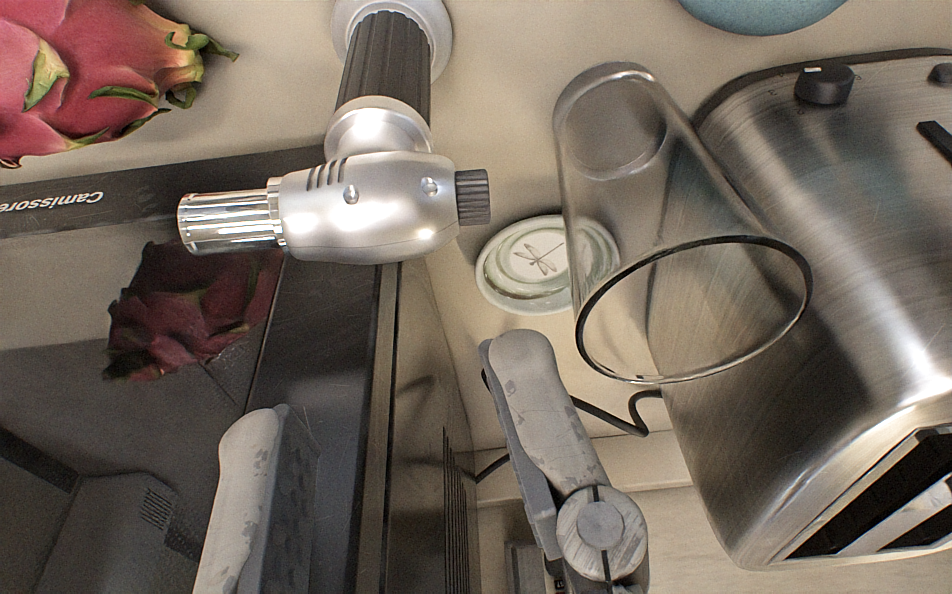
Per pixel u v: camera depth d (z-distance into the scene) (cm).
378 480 18.1
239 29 25.7
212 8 24.9
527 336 9.8
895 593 50.3
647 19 26.6
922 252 19.5
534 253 37.1
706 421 31.8
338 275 22.2
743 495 28.4
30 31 19.1
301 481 9.6
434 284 40.1
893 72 26.4
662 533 55.8
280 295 21.7
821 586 51.3
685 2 22.7
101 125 22.4
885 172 22.1
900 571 51.4
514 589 50.2
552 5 25.8
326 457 16.9
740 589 51.8
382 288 22.0
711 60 28.4
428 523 26.2
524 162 32.5
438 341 37.9
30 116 20.1
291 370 19.3
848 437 20.1
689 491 58.3
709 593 51.9
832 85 24.6
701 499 35.5
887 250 20.0
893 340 18.6
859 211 21.3
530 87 28.9
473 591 41.8
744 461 27.5
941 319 18.2
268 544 8.0
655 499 58.1
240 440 9.4
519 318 43.9
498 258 37.1
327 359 19.4
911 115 24.2
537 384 8.9
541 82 28.7
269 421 9.6
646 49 27.7
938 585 50.4
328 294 21.5
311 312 21.0
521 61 27.7
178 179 28.0
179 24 25.1
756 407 25.3
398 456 21.4
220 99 28.2
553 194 34.5
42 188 28.8
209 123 29.2
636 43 27.4
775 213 23.6
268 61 26.9
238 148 30.5
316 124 29.7
